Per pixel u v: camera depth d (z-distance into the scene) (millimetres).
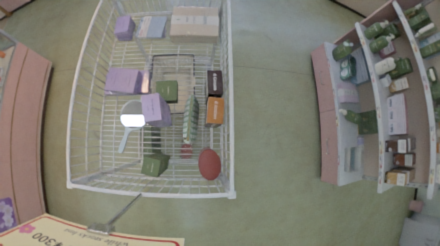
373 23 774
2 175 456
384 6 583
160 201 1079
